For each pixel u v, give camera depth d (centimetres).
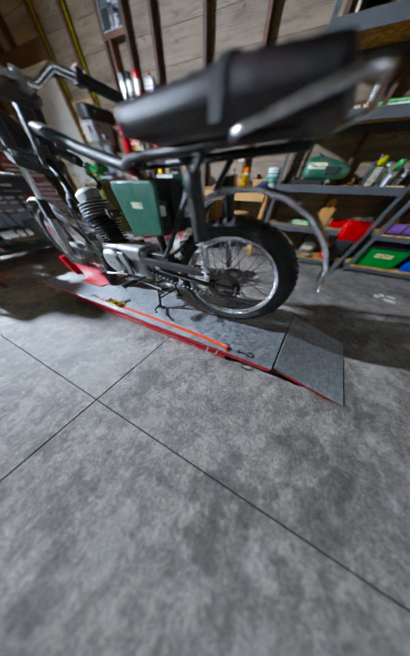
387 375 85.9
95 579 39.7
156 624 35.8
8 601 37.4
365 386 80.7
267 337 84.7
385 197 161.7
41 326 108.2
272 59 21.8
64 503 49.0
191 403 72.3
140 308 101.7
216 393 76.1
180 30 136.4
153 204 45.9
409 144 133.3
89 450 58.8
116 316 118.3
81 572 40.4
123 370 84.3
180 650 33.9
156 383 79.2
